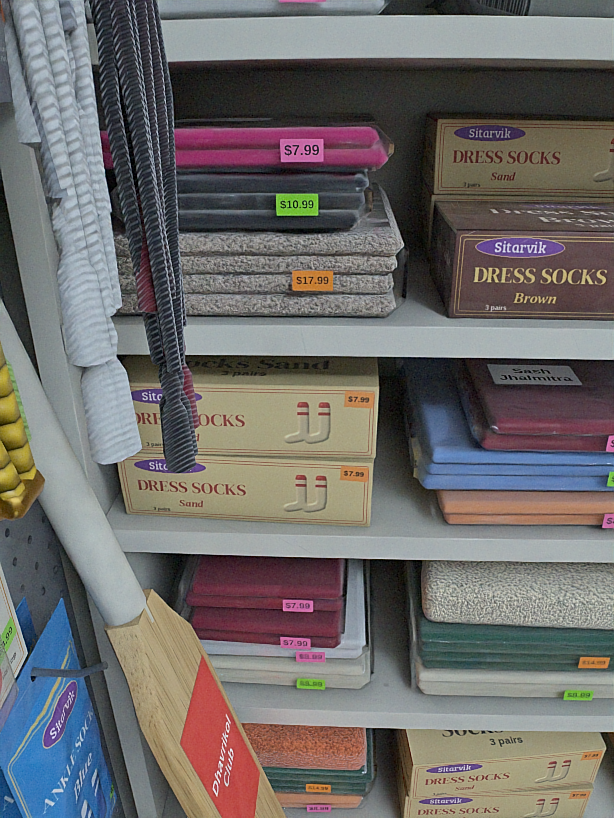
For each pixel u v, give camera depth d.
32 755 0.375
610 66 0.443
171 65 0.418
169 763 0.461
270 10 0.373
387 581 0.756
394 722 0.600
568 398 0.505
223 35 0.361
